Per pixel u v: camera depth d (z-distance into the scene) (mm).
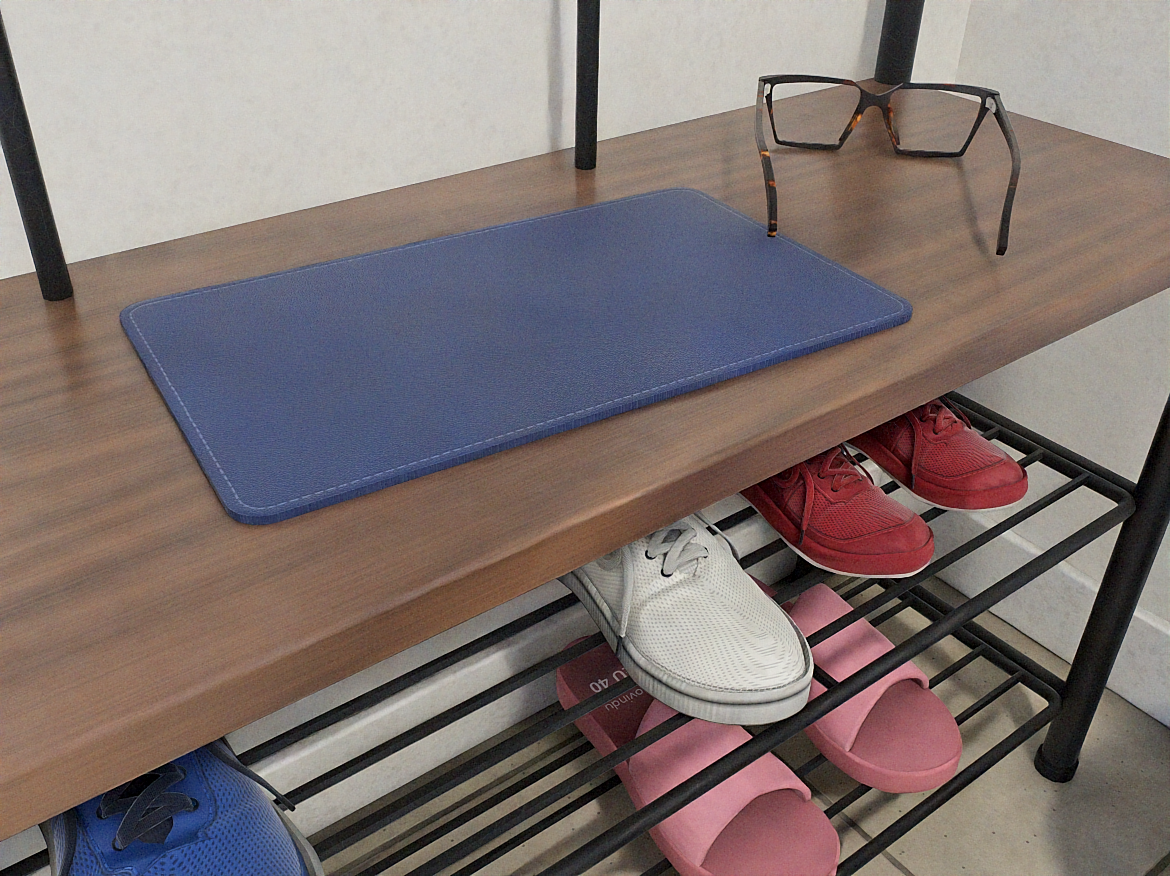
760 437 387
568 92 644
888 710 760
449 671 805
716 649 523
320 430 378
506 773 834
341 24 543
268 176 555
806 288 478
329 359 419
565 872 469
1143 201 581
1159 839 795
